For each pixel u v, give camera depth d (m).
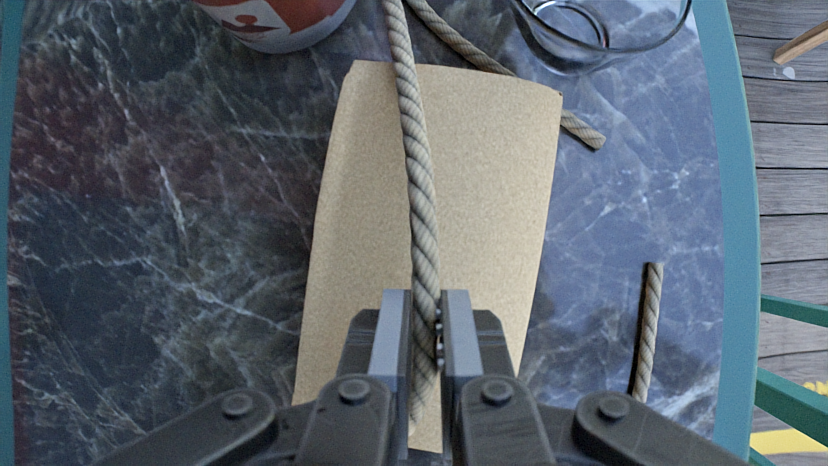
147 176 0.204
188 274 0.200
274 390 0.193
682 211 0.177
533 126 0.137
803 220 1.111
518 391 0.072
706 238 0.175
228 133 0.200
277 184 0.196
